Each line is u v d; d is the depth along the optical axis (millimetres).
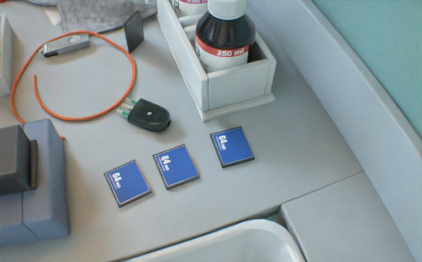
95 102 437
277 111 429
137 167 383
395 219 343
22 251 329
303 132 413
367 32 338
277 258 377
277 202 364
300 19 422
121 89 448
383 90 332
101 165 387
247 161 391
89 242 338
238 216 356
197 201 365
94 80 457
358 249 333
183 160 388
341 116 399
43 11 546
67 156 393
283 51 488
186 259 354
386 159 337
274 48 491
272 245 370
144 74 462
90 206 360
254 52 426
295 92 446
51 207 305
